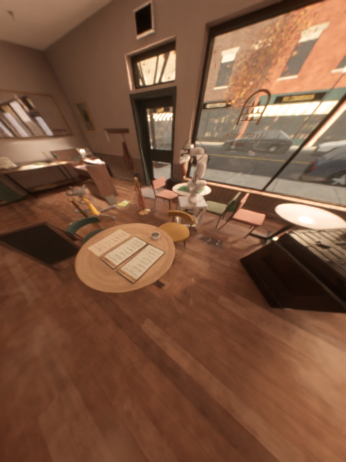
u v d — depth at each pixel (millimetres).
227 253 1838
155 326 1184
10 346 1091
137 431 778
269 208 2375
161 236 851
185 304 1325
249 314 1246
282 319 1210
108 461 709
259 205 2438
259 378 932
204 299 1359
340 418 801
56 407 849
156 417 814
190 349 1059
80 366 993
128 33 1649
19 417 822
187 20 1336
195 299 1361
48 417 820
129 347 1074
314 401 852
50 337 1133
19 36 2078
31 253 1349
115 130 2882
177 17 1356
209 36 1391
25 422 808
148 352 1048
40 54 2482
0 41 2144
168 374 954
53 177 3788
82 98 2807
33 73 2546
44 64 2578
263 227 2285
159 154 3010
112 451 731
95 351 1058
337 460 702
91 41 1931
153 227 928
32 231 1245
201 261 1738
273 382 917
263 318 1219
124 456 720
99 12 1649
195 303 1331
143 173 3600
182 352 1045
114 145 3383
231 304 1318
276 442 744
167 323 1200
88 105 2861
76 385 920
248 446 736
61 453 729
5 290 1468
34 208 2955
